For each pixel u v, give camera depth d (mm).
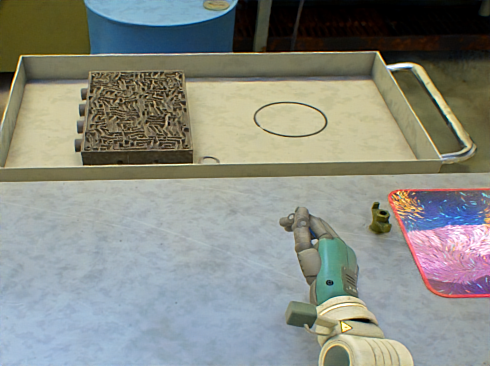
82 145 1230
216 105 1446
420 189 1118
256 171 1188
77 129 1311
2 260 981
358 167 1192
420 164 1193
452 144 2704
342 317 709
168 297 928
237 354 854
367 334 713
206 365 840
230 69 1526
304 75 1548
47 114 1411
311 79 1539
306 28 3524
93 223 1046
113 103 1363
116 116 1308
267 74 1541
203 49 2083
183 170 1178
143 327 886
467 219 1060
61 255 990
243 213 1069
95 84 1403
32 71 1505
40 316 899
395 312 912
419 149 1283
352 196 1105
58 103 1445
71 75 1519
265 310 912
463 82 3097
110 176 1182
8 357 847
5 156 1274
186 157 1237
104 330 882
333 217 1064
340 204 1089
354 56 1513
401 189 1117
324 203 1090
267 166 1180
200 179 1136
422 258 990
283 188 1120
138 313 905
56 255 990
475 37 3299
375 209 1038
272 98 1472
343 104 1455
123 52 2077
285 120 1403
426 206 1084
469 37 3297
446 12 3513
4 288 938
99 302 920
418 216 1064
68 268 969
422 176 1150
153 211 1070
